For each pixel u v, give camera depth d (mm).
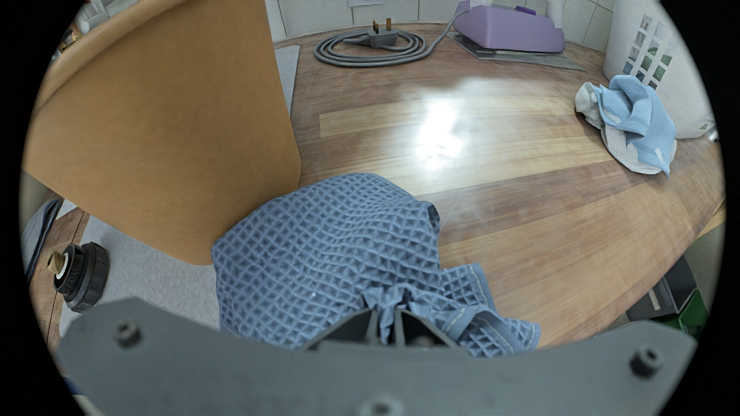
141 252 146
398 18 421
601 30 407
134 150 55
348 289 105
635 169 166
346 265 109
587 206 150
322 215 135
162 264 140
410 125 209
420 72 272
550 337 104
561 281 121
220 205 105
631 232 131
